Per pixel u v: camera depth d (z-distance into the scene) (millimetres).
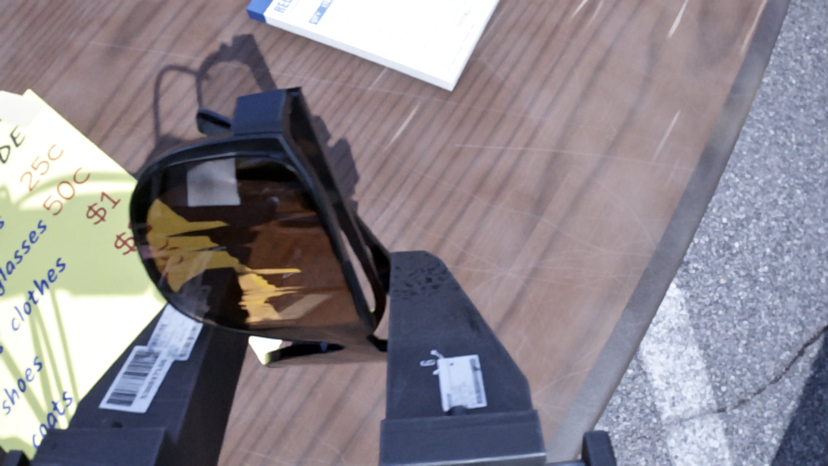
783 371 1088
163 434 138
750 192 1209
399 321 173
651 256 399
